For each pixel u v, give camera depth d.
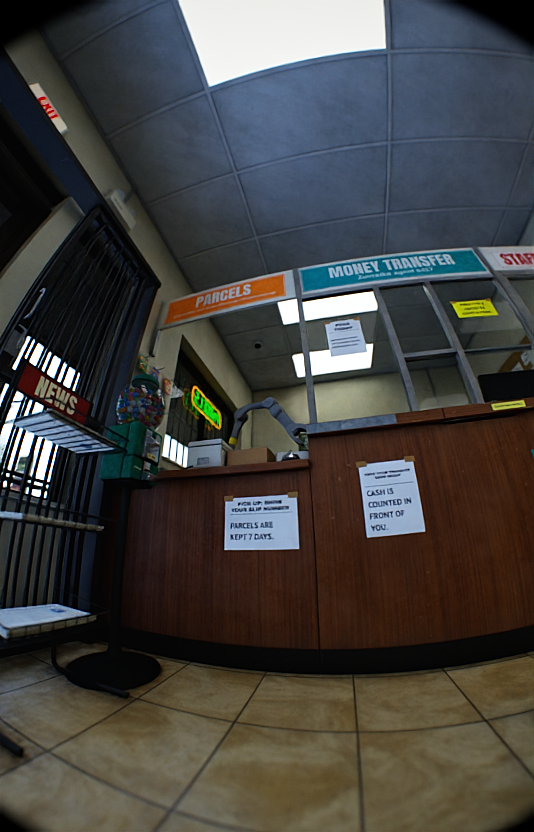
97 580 1.052
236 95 1.227
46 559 0.973
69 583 0.963
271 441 4.360
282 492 1.070
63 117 1.000
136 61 0.955
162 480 1.225
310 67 1.068
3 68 0.493
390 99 1.196
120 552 0.889
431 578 0.813
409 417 1.028
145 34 0.820
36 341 0.909
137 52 0.907
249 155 1.612
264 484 1.101
